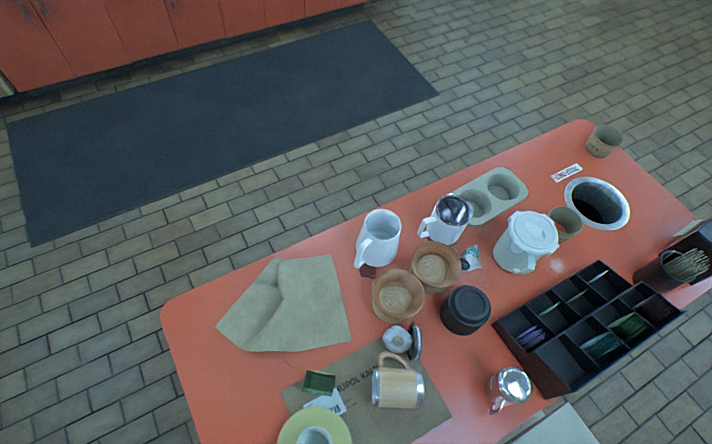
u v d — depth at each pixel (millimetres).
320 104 2479
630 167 1206
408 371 803
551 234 907
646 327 853
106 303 1773
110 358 1658
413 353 857
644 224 1102
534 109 2585
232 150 2251
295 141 2314
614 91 2727
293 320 866
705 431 1661
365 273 975
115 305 1771
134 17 2223
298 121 2395
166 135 2276
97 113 2327
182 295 918
